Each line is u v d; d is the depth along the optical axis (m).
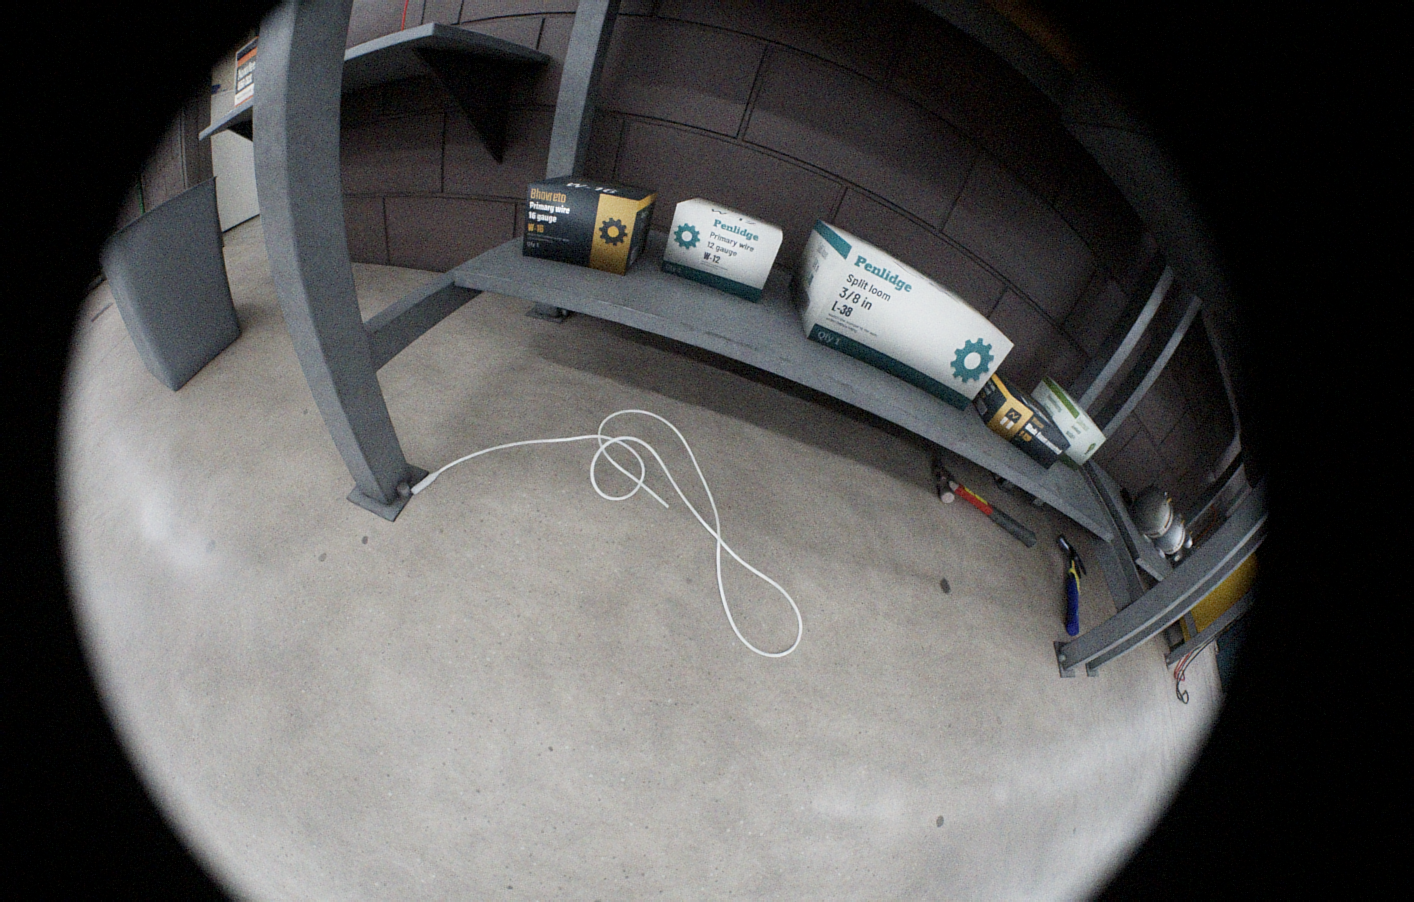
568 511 0.429
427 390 0.501
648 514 0.453
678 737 0.294
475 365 0.562
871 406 0.364
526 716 0.277
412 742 0.231
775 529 0.483
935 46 0.247
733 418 0.619
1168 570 0.449
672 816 0.244
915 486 0.631
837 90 0.378
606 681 0.316
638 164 0.550
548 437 0.496
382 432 0.321
